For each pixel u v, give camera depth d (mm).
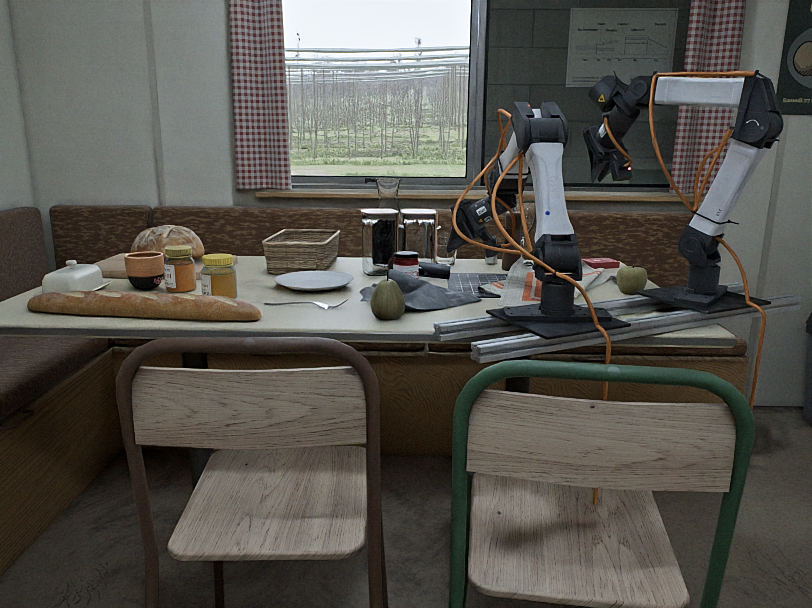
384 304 1341
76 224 2595
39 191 2652
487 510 1189
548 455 860
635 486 851
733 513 862
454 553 957
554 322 1228
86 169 2625
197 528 1128
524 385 1703
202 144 2589
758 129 1263
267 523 1144
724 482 847
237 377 926
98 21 2484
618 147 1472
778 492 2120
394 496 2077
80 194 2651
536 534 1119
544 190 1265
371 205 2632
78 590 1641
